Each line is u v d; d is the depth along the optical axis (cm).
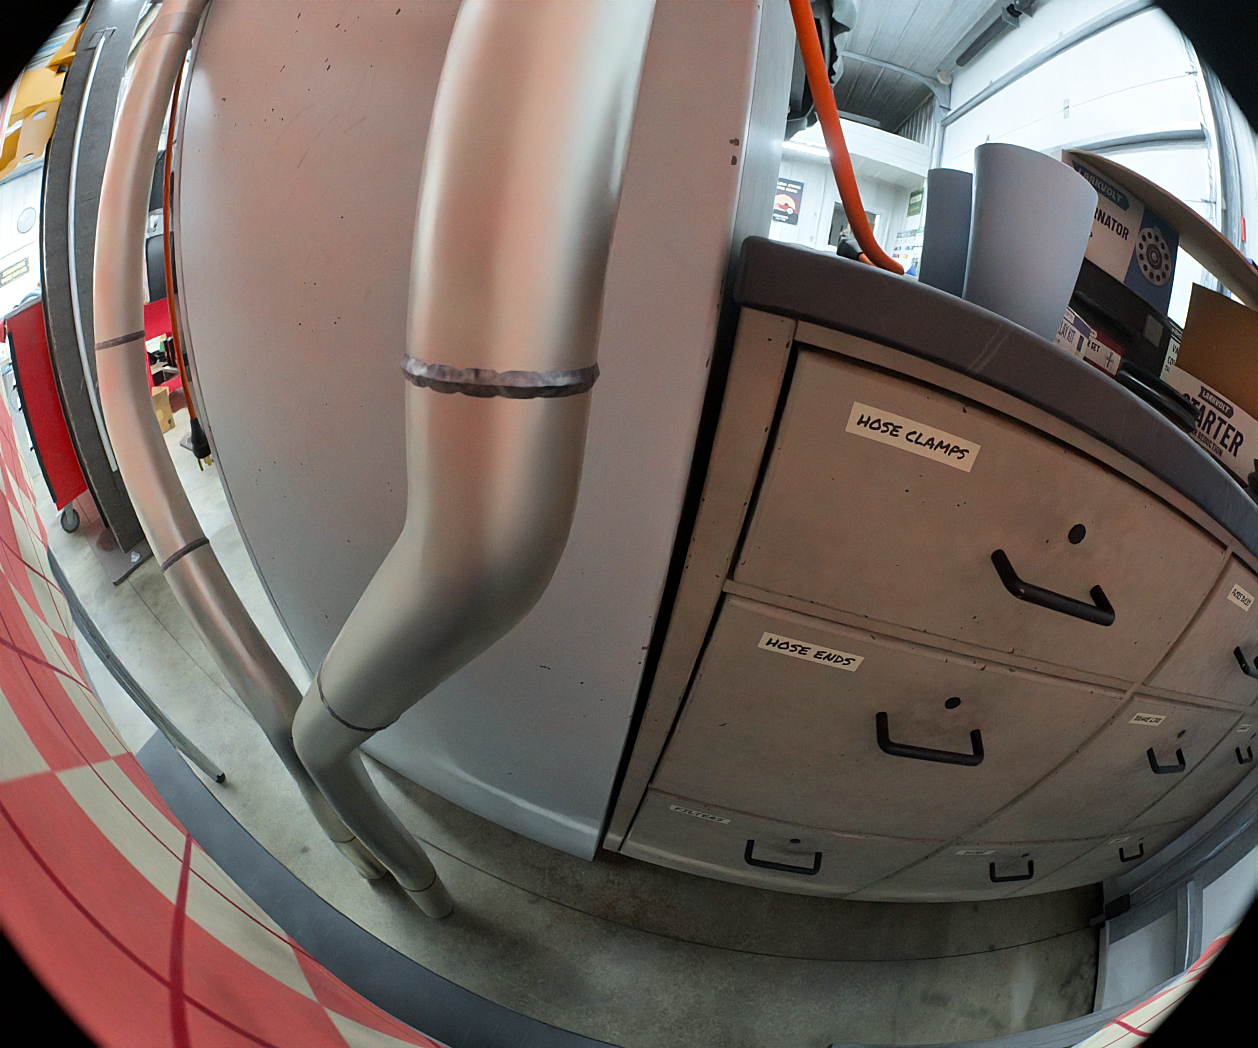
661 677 35.6
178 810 42.5
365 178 20.4
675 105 14.9
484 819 77.8
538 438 13.2
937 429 19.1
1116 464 15.5
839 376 19.7
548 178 9.5
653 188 17.4
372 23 13.8
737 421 23.1
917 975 46.0
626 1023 45.3
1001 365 14.5
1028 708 25.0
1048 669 23.4
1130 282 27.1
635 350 22.0
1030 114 113.4
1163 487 14.1
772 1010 46.2
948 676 26.2
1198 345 19.6
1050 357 13.2
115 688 70.8
